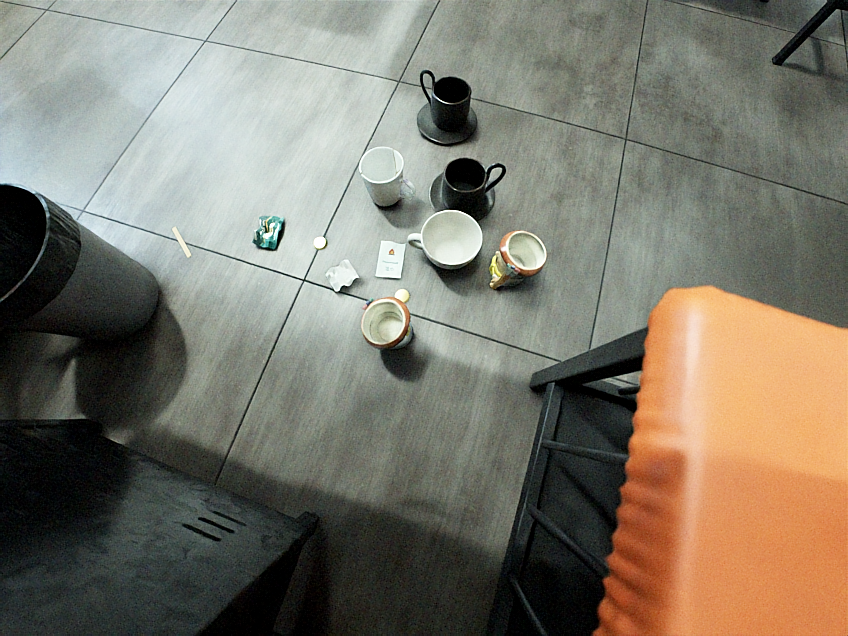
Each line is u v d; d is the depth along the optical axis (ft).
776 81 2.838
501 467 1.974
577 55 2.914
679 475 0.628
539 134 2.656
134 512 1.265
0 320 1.488
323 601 1.783
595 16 3.066
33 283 1.469
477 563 1.833
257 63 2.911
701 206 2.467
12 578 0.787
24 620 0.699
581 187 2.513
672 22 3.048
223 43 2.994
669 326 0.752
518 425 2.040
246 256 2.369
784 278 2.300
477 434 2.028
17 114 2.791
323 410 2.072
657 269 2.322
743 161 2.586
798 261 2.337
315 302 2.268
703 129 2.677
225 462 1.990
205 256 2.372
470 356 2.161
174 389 2.110
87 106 2.801
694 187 2.515
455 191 2.193
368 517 1.903
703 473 0.614
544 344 2.178
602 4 3.117
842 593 0.522
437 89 2.523
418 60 2.898
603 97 2.771
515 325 2.215
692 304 0.733
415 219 2.439
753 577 0.548
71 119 2.762
